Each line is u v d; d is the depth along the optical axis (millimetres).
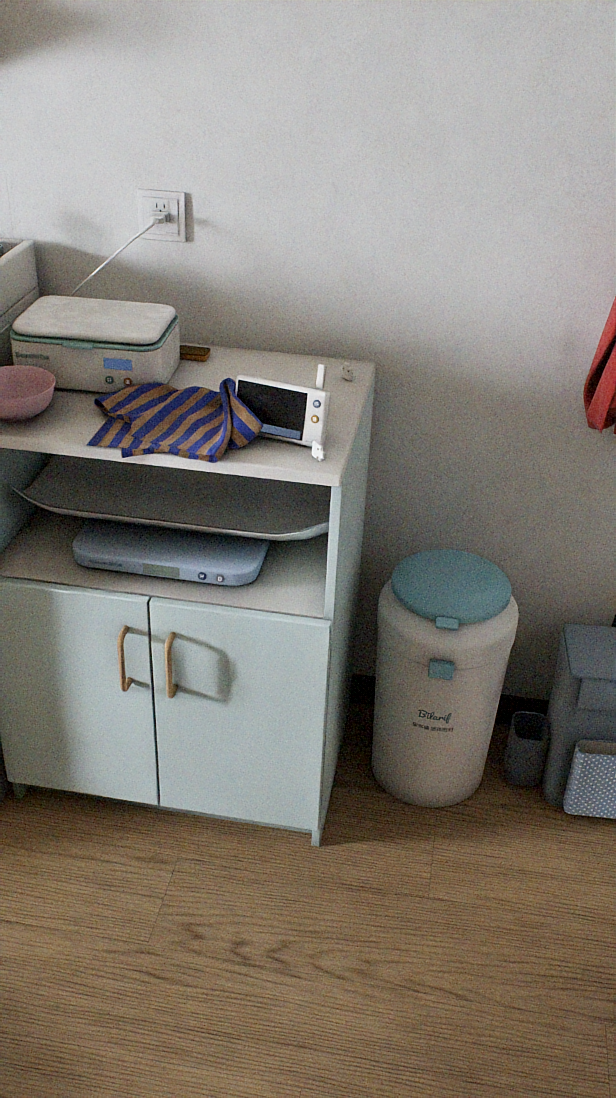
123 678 1754
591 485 1956
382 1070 1607
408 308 1836
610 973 1765
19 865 1910
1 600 1757
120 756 1906
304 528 1803
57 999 1687
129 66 1700
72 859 1927
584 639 1979
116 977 1725
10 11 1685
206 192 1788
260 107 1700
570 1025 1682
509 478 1977
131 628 1741
